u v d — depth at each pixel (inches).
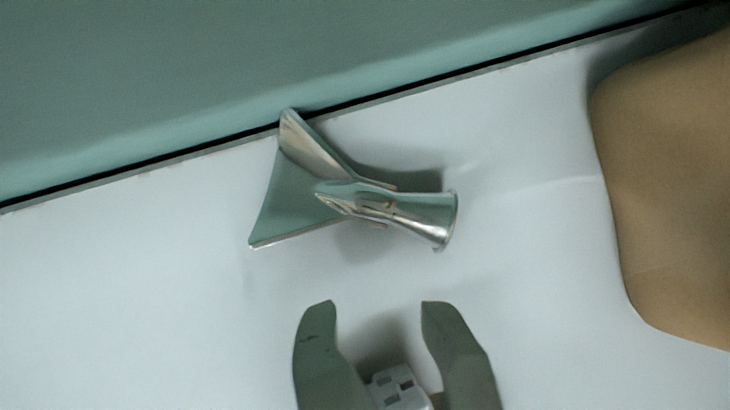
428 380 7.48
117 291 7.01
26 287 6.89
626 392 7.82
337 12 3.90
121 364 7.01
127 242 7.03
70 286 6.95
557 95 7.74
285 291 7.27
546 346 7.69
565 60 7.76
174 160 7.18
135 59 3.59
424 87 7.60
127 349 7.02
